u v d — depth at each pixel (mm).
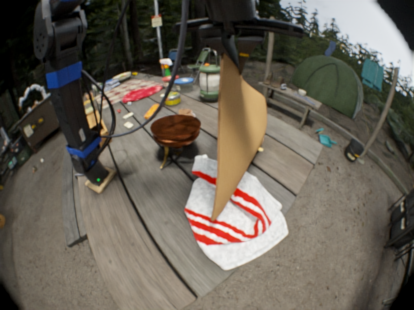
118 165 390
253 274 720
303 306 467
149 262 216
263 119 313
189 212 261
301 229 889
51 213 947
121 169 378
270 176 352
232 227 228
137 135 491
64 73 121
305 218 944
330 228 835
